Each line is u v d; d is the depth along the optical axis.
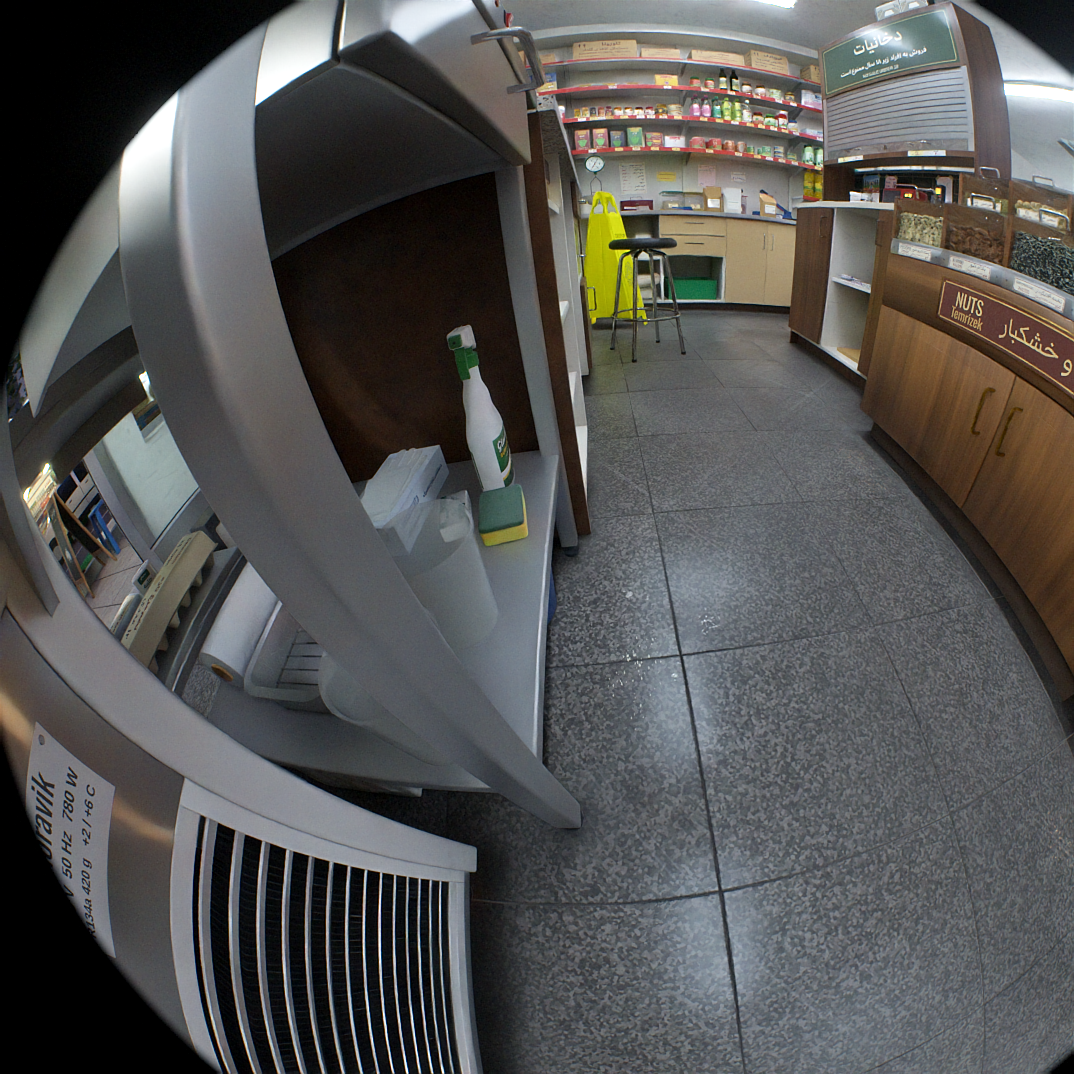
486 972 0.330
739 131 1.884
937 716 0.560
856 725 0.577
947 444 0.822
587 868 0.456
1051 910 0.221
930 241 0.640
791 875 0.427
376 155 0.164
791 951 0.342
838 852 0.437
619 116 1.656
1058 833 0.323
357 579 0.120
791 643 0.704
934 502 0.979
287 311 0.456
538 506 0.597
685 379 1.629
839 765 0.534
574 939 0.379
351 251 0.421
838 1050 0.197
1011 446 0.603
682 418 1.348
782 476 1.079
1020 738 0.485
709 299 2.773
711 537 0.913
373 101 0.080
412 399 0.649
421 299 0.520
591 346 1.568
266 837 0.123
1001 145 0.370
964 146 0.479
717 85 1.538
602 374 1.718
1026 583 0.605
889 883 0.384
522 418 0.714
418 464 0.594
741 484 1.055
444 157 0.234
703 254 2.464
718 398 1.472
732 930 0.379
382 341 0.556
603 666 0.694
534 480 0.648
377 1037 0.112
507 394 0.675
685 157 1.995
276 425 0.078
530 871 0.450
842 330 1.716
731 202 2.151
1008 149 0.367
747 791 0.525
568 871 0.452
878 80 0.553
